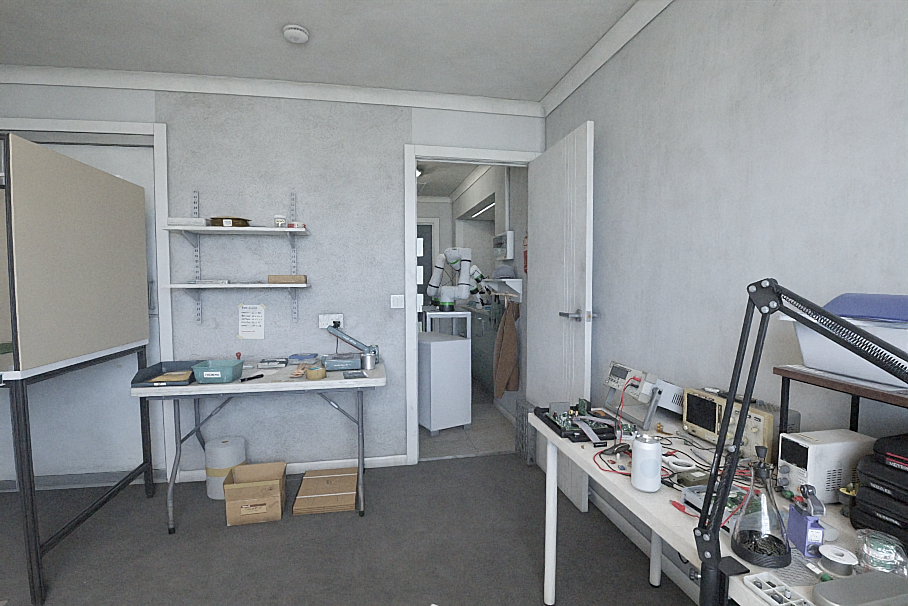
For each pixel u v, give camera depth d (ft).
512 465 9.336
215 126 8.293
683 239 5.466
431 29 6.622
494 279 11.825
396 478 8.725
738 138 4.597
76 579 5.562
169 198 8.195
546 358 8.769
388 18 6.328
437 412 11.124
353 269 8.976
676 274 5.604
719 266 4.899
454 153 9.220
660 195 5.886
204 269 8.391
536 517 7.248
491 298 19.891
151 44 6.879
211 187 8.338
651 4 5.819
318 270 8.834
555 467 5.099
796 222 3.975
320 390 7.053
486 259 20.042
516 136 9.540
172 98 8.109
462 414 11.544
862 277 3.420
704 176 5.094
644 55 6.144
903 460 2.458
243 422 8.687
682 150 5.446
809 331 3.143
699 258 5.201
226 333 8.536
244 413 8.683
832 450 2.951
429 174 15.822
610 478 3.505
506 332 11.332
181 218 7.657
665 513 2.956
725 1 4.694
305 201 8.711
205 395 6.696
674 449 4.068
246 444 8.721
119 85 7.881
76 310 5.807
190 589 5.456
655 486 3.231
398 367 9.275
